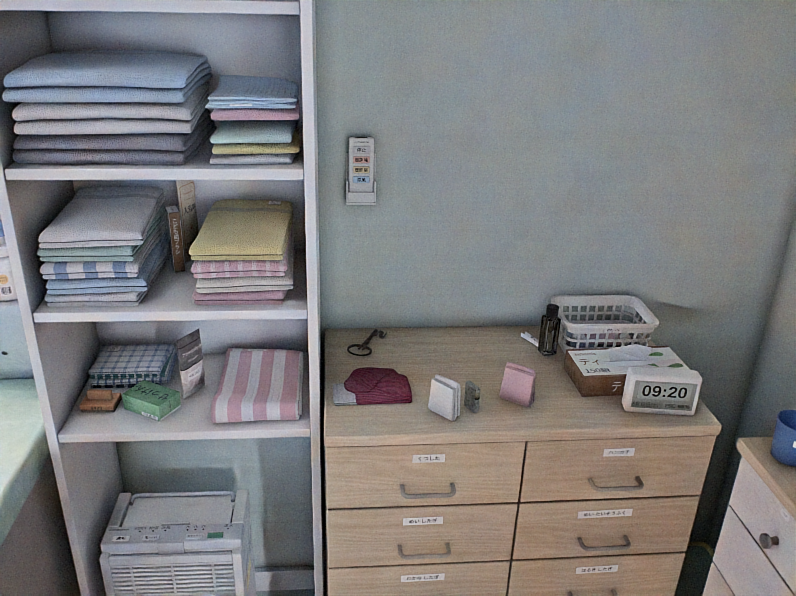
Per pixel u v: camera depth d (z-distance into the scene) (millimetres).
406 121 1629
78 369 1638
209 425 1550
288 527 2089
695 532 2233
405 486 1493
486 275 1805
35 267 1403
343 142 1637
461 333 1821
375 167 1664
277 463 1991
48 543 1616
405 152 1658
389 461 1463
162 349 1734
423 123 1634
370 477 1476
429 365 1675
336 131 1625
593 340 1703
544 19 1561
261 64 1545
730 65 1635
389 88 1595
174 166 1308
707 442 1512
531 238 1773
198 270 1388
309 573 2141
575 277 1828
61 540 1695
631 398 1505
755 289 1887
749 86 1659
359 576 1587
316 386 1500
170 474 1977
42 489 1588
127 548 1687
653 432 1480
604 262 1817
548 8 1552
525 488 1522
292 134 1368
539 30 1570
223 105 1280
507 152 1678
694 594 1977
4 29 1272
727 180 1752
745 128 1701
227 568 1720
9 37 1292
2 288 1544
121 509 1784
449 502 1521
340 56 1558
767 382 1928
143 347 1740
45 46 1459
